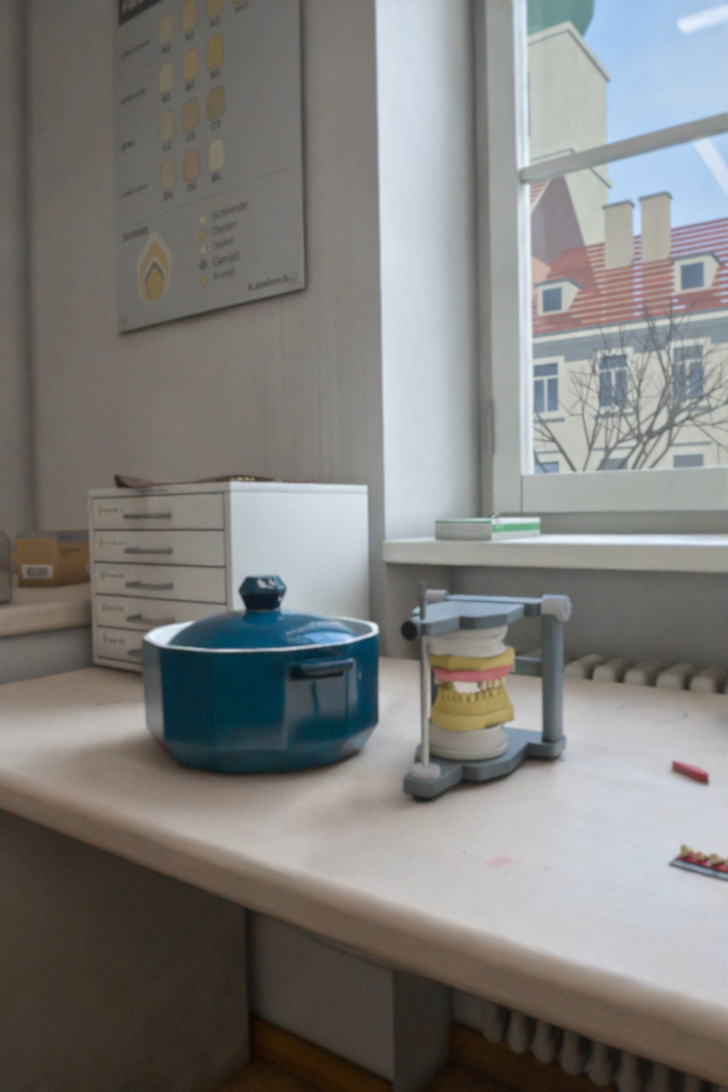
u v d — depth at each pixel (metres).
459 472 1.435
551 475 1.390
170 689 0.677
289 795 0.626
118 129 1.565
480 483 1.501
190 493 1.022
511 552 1.102
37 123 1.753
